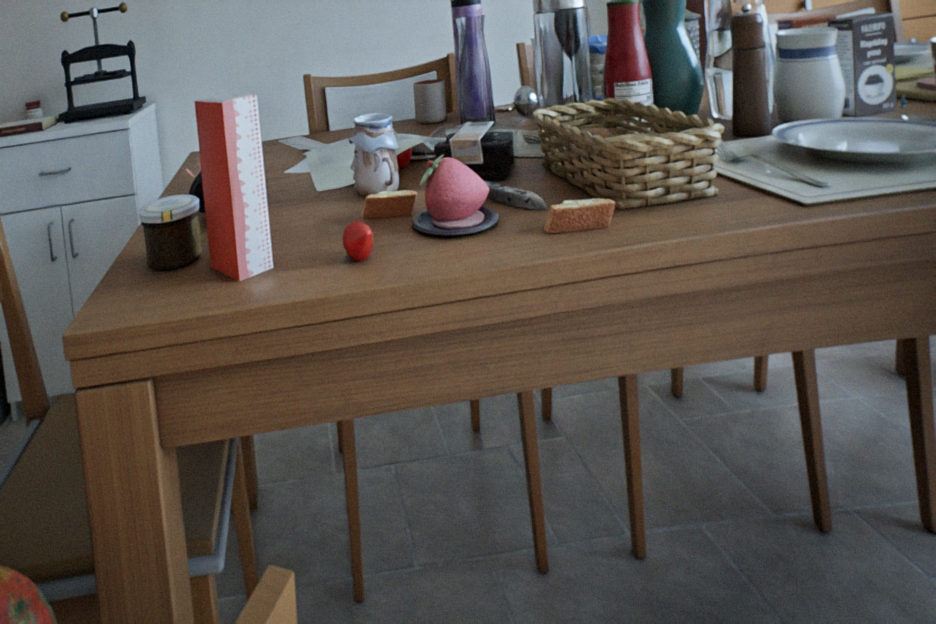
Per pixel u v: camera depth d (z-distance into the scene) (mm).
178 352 723
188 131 2611
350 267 784
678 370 1835
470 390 750
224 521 927
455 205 859
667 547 1395
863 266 736
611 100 1088
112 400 725
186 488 969
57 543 899
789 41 1089
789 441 1648
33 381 1251
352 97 1779
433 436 1848
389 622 1314
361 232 782
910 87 1196
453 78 1758
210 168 822
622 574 1347
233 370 741
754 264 733
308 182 1208
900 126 937
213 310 720
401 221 920
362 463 1781
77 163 2167
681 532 1427
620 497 1541
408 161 1197
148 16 2578
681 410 1806
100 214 2180
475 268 728
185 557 819
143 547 737
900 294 755
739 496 1502
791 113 1095
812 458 1386
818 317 754
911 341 1362
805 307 753
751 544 1381
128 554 737
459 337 745
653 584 1318
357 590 1361
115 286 833
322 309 720
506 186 947
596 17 2623
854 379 1848
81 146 2164
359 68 2612
